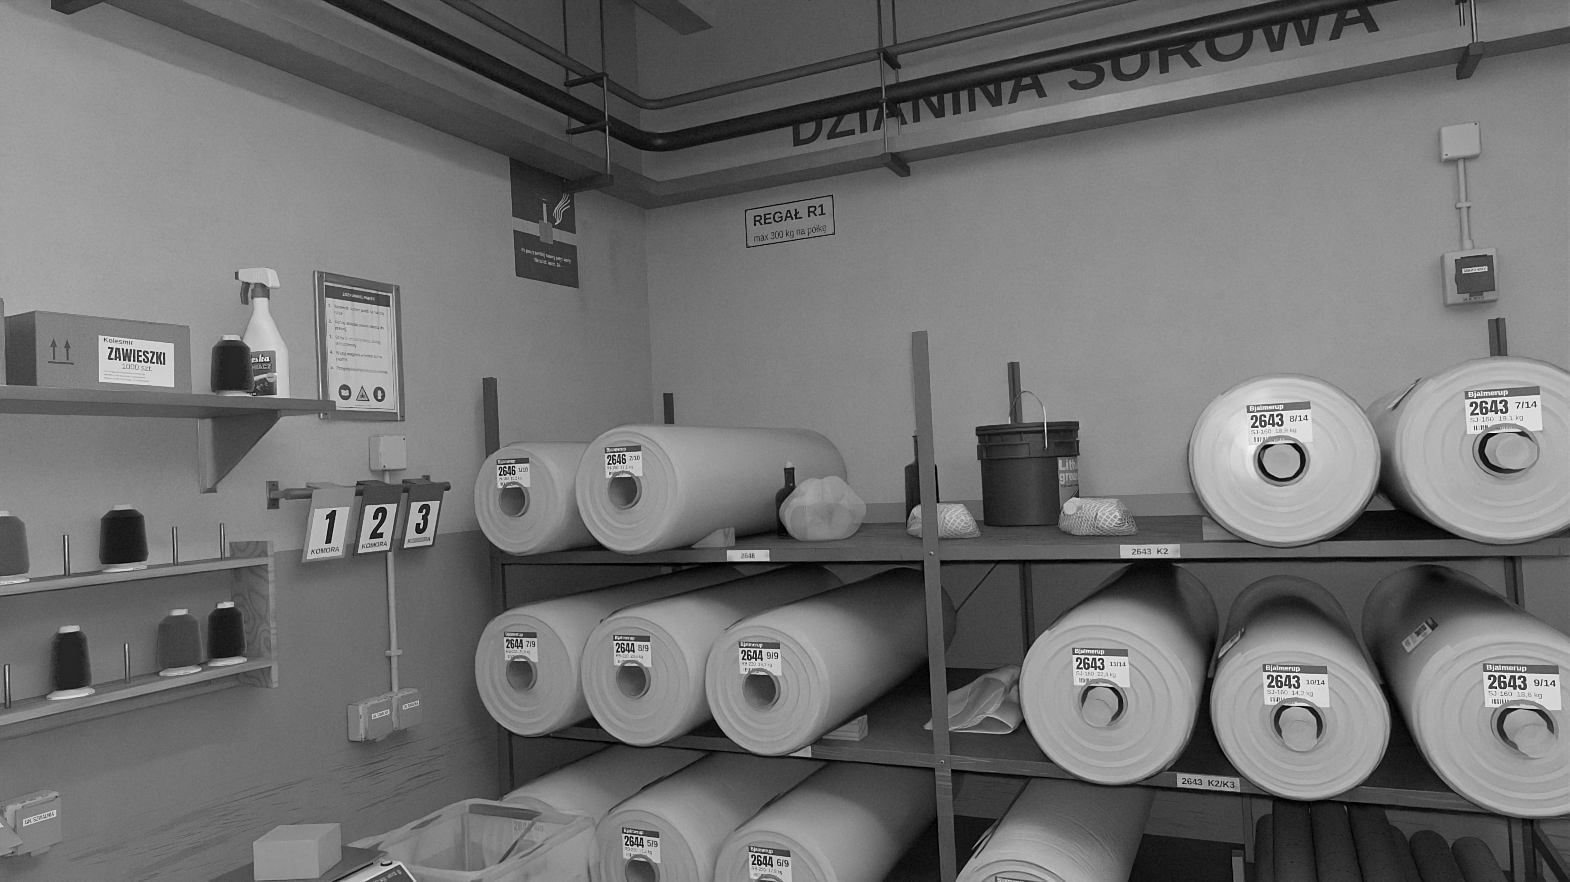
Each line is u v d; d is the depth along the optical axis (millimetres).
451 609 2610
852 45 3218
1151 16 2840
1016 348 2997
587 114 3041
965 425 3061
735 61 3395
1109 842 2171
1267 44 2716
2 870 1668
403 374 2508
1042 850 1988
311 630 2228
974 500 3049
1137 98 2702
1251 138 2732
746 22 3378
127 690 1753
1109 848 2149
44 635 1745
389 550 2374
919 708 2576
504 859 2393
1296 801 2590
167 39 2005
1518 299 2480
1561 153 2445
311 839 1866
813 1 3276
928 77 2975
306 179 2283
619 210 3407
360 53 2237
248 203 2147
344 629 2307
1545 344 2457
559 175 3050
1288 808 2537
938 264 3098
